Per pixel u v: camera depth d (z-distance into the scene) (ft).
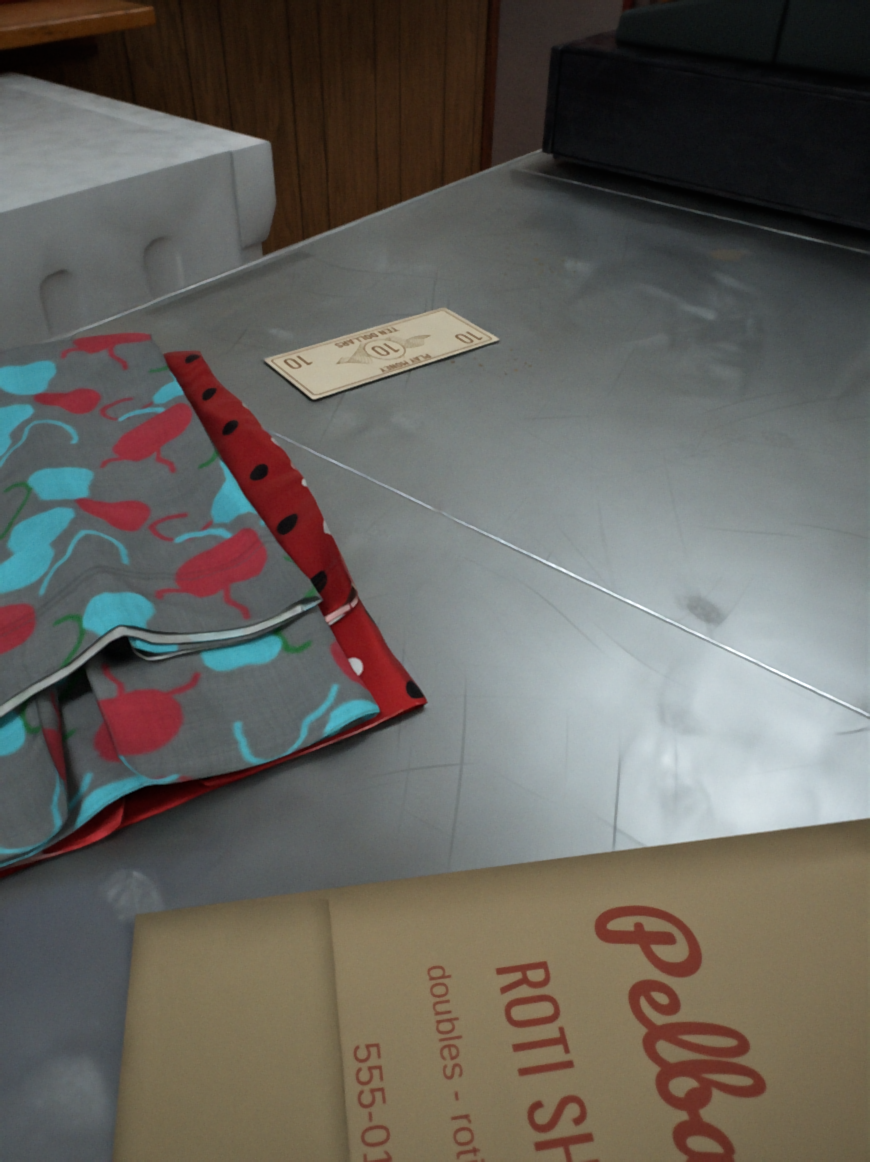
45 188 3.440
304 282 2.346
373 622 1.325
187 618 1.249
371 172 8.290
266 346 2.063
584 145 3.061
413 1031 0.901
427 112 8.551
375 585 1.431
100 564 1.271
